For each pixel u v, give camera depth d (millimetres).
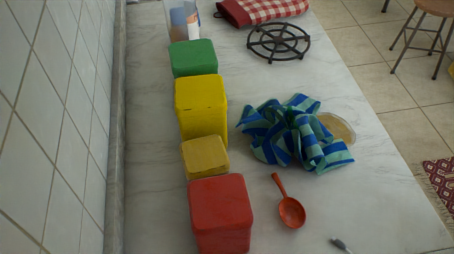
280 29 999
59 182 423
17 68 361
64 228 417
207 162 616
